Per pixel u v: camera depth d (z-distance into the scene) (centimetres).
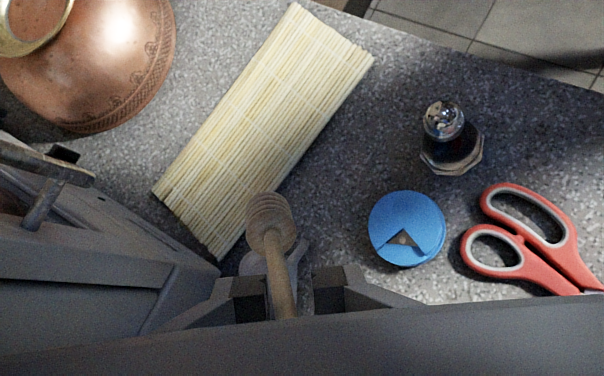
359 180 47.4
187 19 59.1
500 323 9.3
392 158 46.8
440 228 41.8
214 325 12.8
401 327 9.4
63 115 56.4
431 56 47.7
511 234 40.9
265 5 55.7
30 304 31.3
